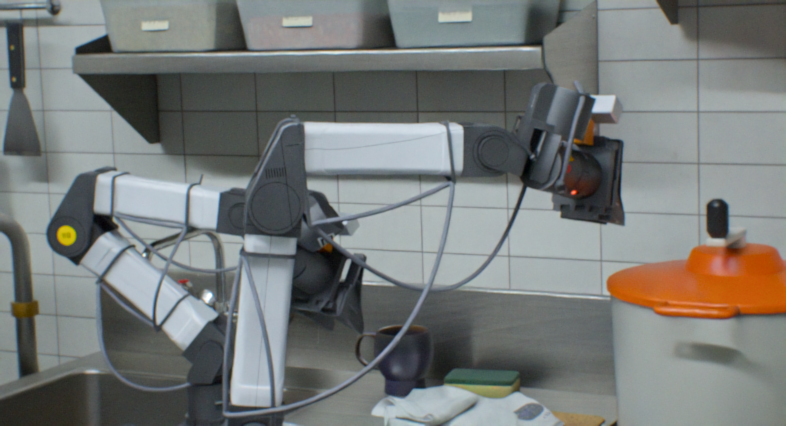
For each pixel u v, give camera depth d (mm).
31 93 2704
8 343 2805
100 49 2438
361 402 2253
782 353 1681
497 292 2307
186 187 2095
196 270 2108
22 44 2625
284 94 2463
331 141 1662
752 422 1693
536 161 1697
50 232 2107
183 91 2554
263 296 1677
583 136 1712
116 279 2121
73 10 2637
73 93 2661
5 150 2665
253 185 1646
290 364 2498
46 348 2765
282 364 1692
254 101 2492
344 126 1678
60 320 2741
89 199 2090
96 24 2618
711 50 2132
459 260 2356
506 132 1681
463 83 2314
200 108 2543
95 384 2522
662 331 1720
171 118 2572
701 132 2154
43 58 2681
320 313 2143
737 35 2113
